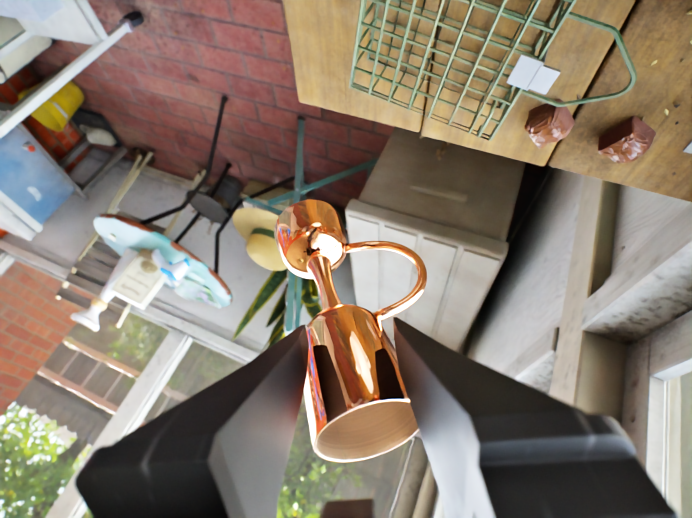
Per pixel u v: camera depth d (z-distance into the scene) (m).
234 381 0.106
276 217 1.411
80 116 2.361
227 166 2.094
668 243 0.387
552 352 0.609
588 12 0.271
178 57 1.629
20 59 1.739
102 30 1.404
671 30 0.260
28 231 2.045
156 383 1.826
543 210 1.175
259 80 1.551
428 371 0.103
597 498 0.067
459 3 0.299
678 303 0.415
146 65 1.751
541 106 0.335
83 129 2.443
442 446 0.101
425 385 0.109
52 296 2.128
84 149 2.504
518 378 0.741
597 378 0.497
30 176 1.972
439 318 1.400
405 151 1.215
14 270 2.226
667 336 0.437
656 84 0.289
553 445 0.072
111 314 1.971
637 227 0.535
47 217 2.121
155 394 1.847
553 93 0.324
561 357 0.573
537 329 0.827
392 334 1.695
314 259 0.210
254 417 0.099
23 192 1.965
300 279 1.707
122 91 1.986
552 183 1.180
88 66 1.934
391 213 1.079
